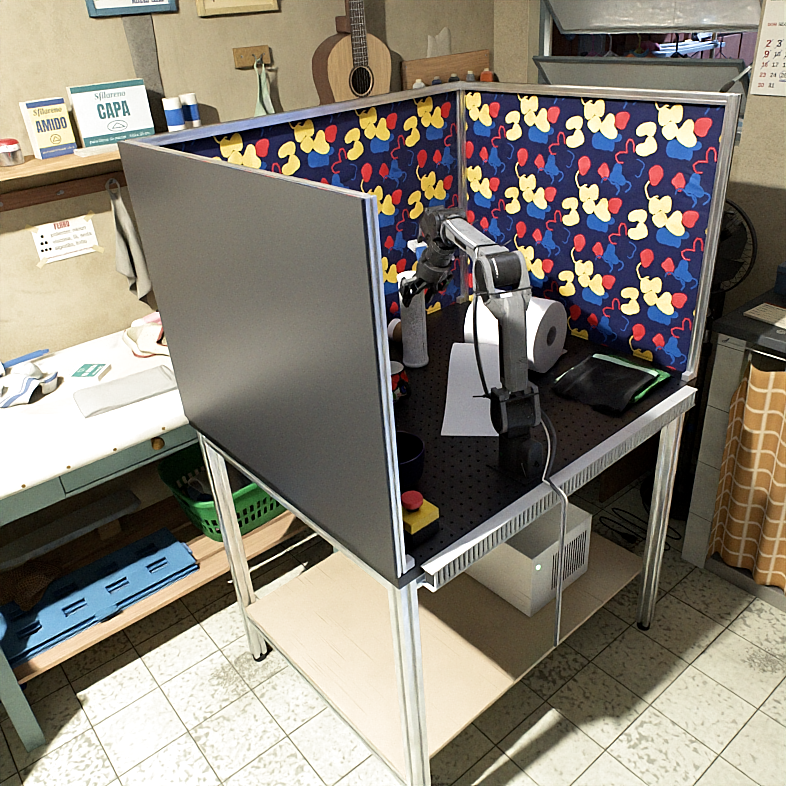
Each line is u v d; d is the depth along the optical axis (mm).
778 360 2146
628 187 1693
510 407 1382
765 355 2067
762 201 2289
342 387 1101
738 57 4079
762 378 1880
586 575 2045
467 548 1267
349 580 2091
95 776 1857
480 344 1677
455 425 1601
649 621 2145
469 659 1817
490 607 1964
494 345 1666
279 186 1025
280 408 1302
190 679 2104
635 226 1717
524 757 1823
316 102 2472
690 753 1804
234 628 2265
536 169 1876
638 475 2797
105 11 1950
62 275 2133
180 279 1438
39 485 1706
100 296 2227
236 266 1225
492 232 2078
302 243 1035
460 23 2747
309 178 1748
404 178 1946
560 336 1824
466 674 1778
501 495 1387
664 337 1770
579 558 1999
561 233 1891
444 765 1819
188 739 1932
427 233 1622
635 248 1739
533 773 1785
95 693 2083
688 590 2277
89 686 2107
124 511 2293
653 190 1647
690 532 2334
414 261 2075
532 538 1891
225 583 2444
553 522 1941
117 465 1819
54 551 2280
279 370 1247
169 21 2082
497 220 2046
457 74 2802
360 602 2012
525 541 1883
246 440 1489
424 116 1920
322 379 1141
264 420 1379
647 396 1675
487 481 1429
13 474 1602
